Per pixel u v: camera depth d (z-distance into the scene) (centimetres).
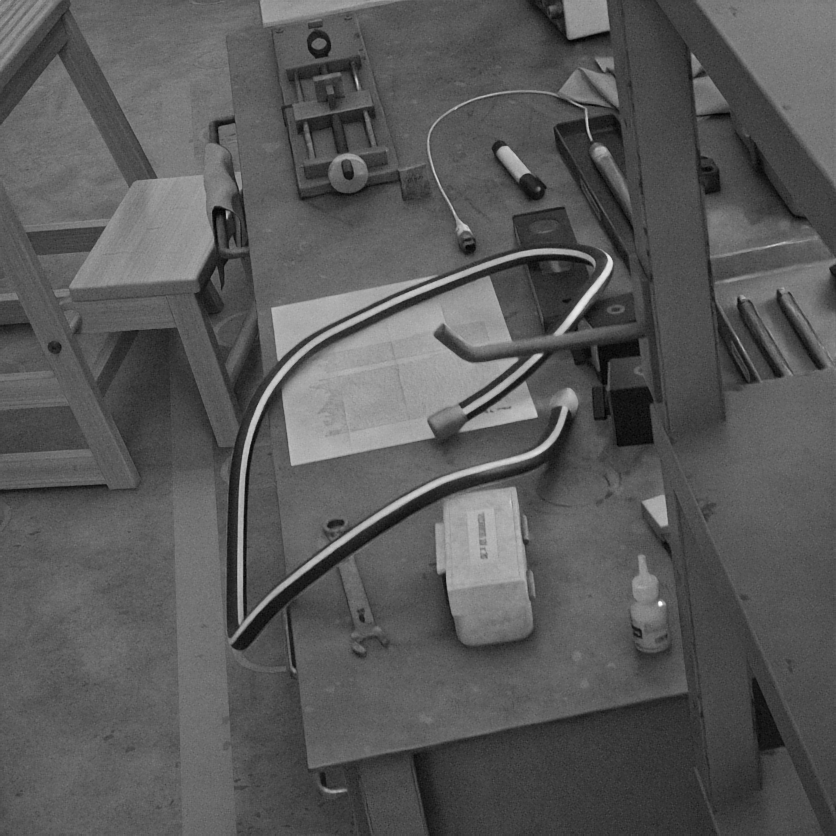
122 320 336.6
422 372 181.5
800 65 75.6
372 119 230.5
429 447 170.5
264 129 236.7
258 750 276.4
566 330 171.7
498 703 140.3
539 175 213.8
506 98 233.3
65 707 291.4
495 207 208.7
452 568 145.2
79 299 335.3
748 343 176.2
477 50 247.8
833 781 90.6
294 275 202.5
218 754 276.9
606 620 146.4
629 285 189.6
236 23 533.5
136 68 515.9
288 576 153.1
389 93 240.2
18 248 323.1
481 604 143.8
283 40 257.5
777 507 109.4
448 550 147.2
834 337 174.8
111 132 370.3
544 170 214.7
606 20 243.7
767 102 73.7
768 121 74.2
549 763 149.5
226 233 229.9
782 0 81.6
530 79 237.1
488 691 141.5
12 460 341.7
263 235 211.7
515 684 141.7
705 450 115.3
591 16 243.0
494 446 169.0
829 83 73.7
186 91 496.2
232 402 342.6
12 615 313.6
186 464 344.2
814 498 109.6
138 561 321.0
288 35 258.8
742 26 79.8
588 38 245.4
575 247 186.7
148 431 355.9
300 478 169.5
